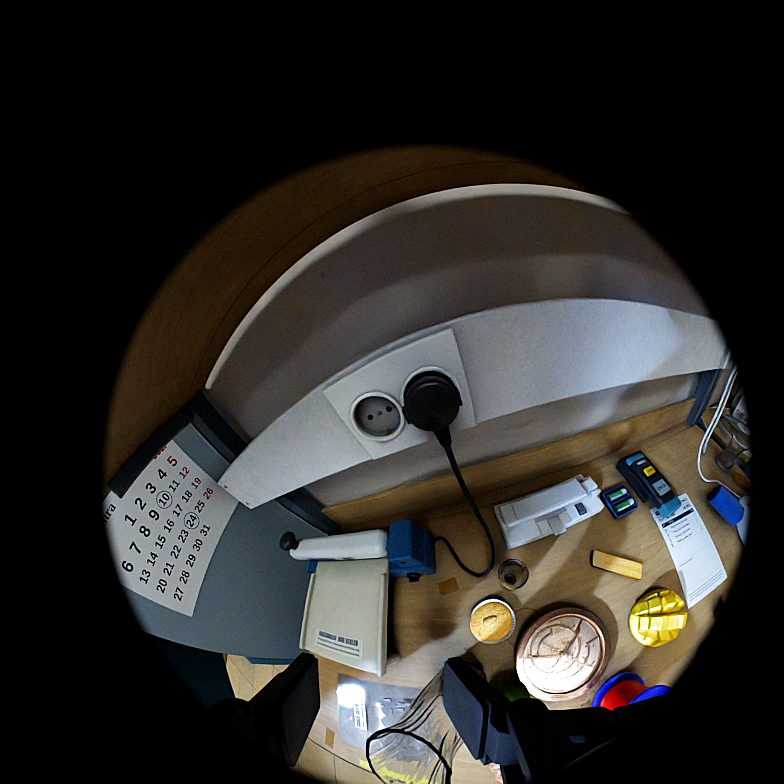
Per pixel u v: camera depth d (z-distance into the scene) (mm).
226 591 190
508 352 108
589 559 206
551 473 338
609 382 113
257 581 274
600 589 168
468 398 127
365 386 116
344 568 295
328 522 427
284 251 58
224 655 721
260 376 187
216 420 186
